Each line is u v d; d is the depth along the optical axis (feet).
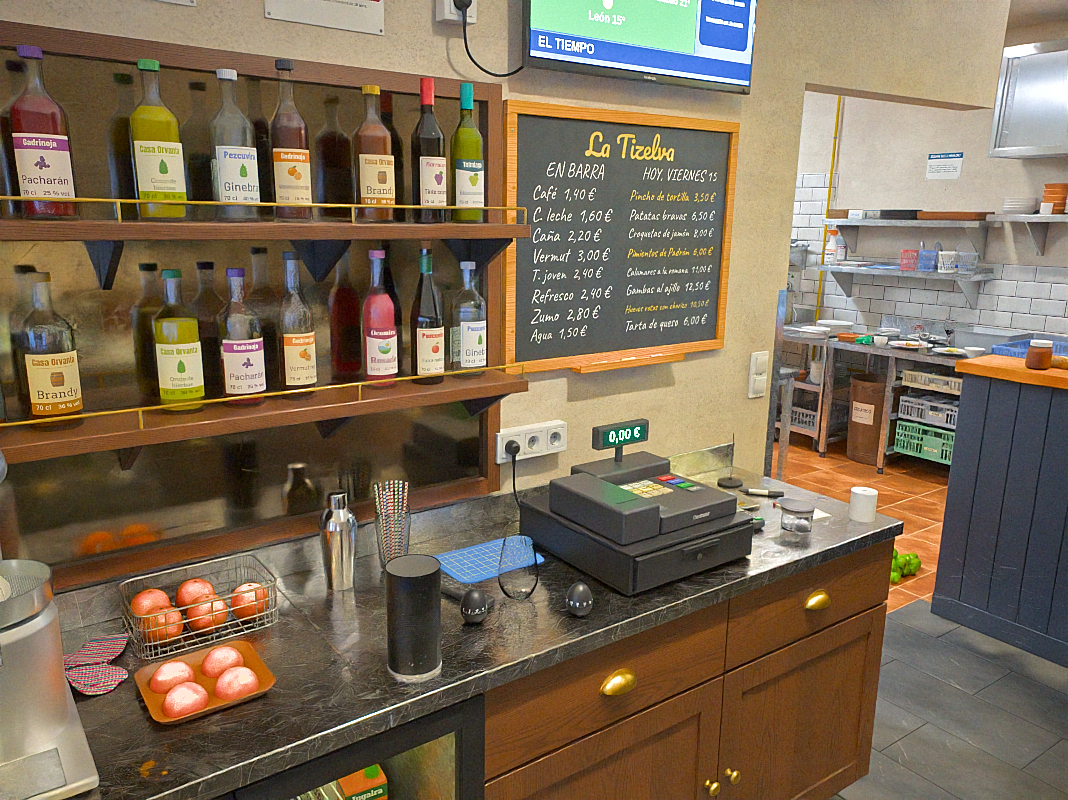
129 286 5.318
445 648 5.314
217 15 5.348
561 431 7.519
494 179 6.638
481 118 6.545
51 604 4.299
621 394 8.069
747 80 7.881
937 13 9.797
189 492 5.792
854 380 19.446
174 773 4.150
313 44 5.725
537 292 7.176
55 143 4.570
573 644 5.442
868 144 20.483
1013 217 17.123
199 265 5.536
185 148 5.352
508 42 6.595
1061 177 17.241
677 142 7.779
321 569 6.441
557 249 7.210
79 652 5.197
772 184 8.740
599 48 6.820
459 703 5.017
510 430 7.241
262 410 5.392
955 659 11.139
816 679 7.457
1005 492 11.335
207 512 5.892
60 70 4.896
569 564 6.585
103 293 5.242
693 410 8.723
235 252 5.653
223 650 5.018
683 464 8.724
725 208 8.317
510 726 5.345
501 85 6.510
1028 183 17.739
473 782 5.199
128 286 5.315
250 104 5.528
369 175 5.625
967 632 11.856
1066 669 10.978
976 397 11.481
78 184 5.053
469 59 6.426
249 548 6.164
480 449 7.168
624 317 7.825
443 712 4.949
